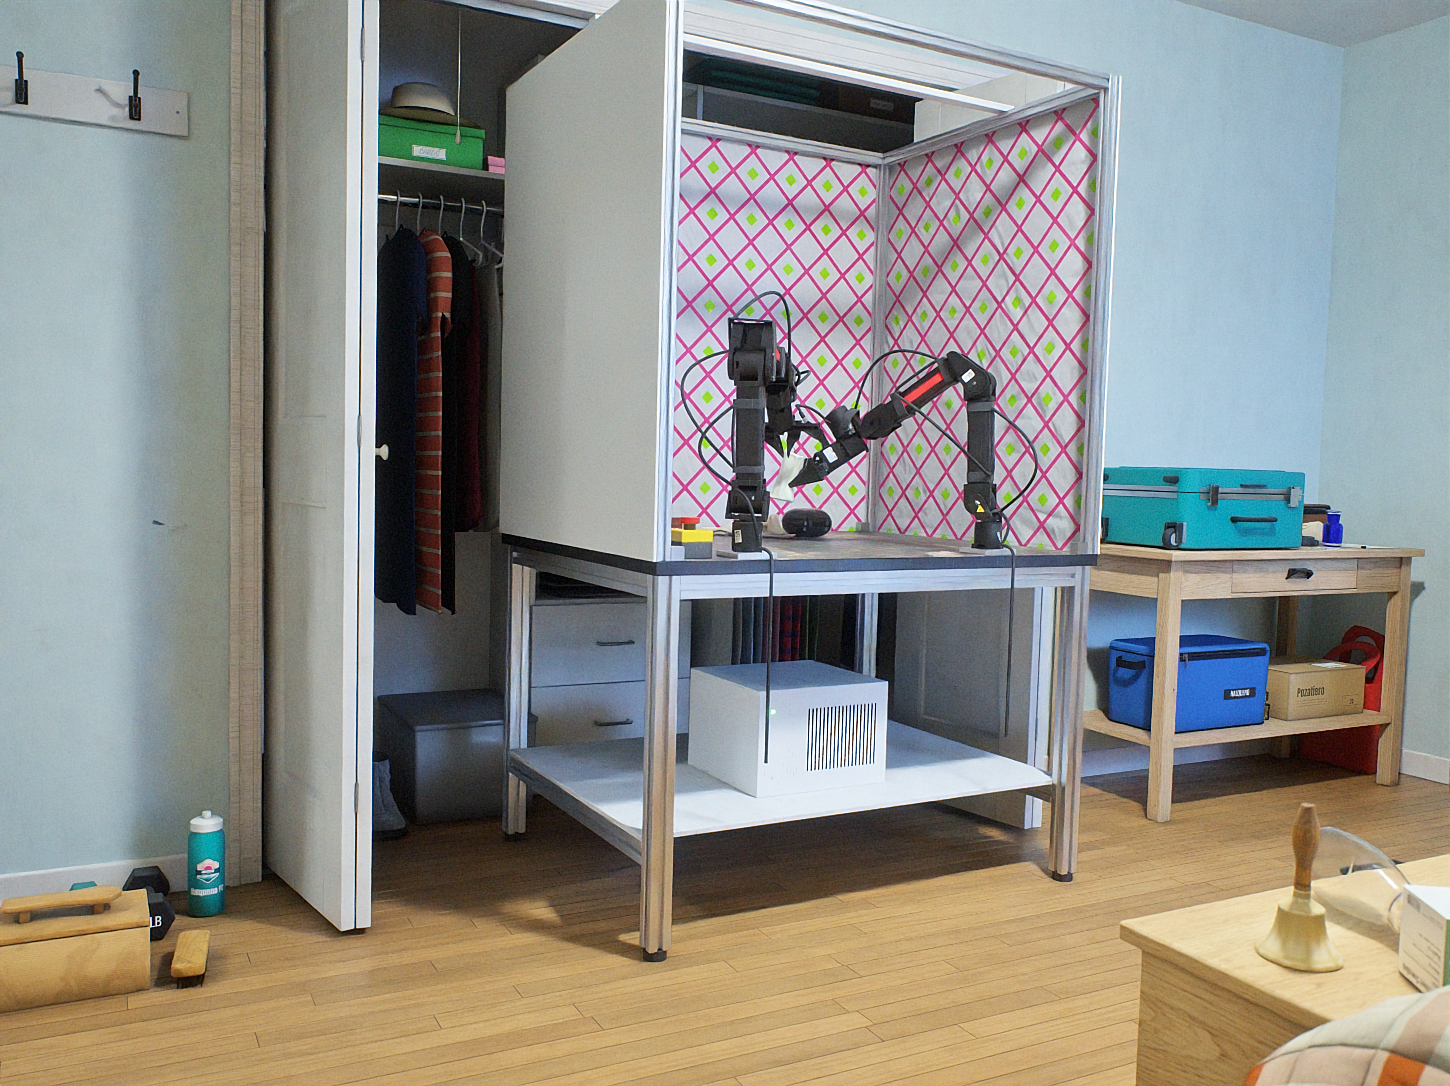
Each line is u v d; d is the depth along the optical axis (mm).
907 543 3004
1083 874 2893
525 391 2837
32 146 2408
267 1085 1828
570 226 2587
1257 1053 1200
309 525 2520
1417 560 3946
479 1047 1964
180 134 2514
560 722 3423
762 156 3298
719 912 2584
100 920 2123
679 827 2396
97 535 2507
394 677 3590
